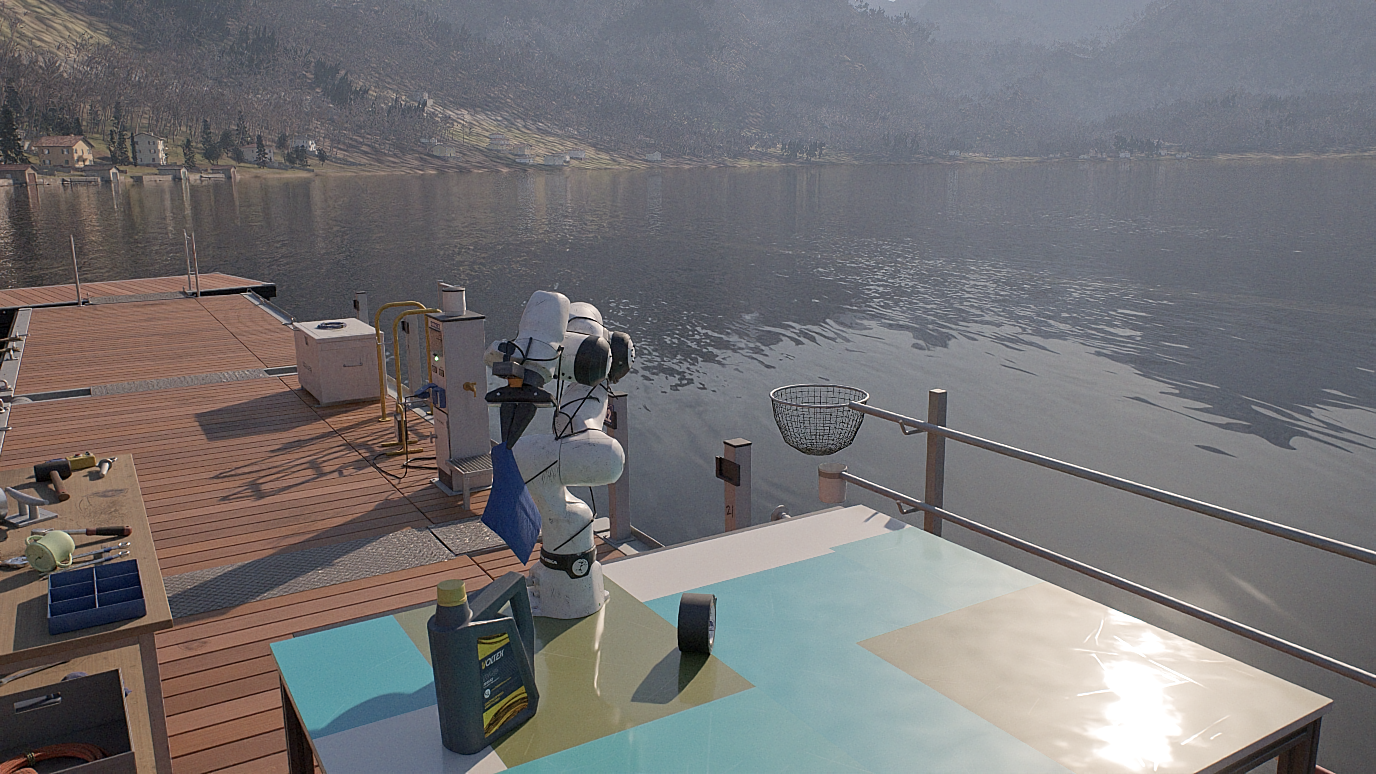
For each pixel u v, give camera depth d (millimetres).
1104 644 2023
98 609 2367
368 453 6699
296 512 5566
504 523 1772
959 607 2199
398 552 4949
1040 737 1700
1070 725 1735
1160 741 1684
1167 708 1784
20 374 9503
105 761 2500
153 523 5425
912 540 2592
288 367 9674
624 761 1648
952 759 1641
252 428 7392
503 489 1781
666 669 1946
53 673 3283
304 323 8613
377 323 7407
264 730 3402
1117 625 2104
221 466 6451
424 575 4686
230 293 16231
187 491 5956
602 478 2122
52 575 2569
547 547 2170
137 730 2941
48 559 2677
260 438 7110
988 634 2072
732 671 1935
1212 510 2261
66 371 9610
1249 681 1872
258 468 6396
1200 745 1671
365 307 9183
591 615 2185
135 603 2406
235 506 5677
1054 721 1748
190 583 4611
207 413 7869
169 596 4473
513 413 1828
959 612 2175
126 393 8619
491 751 1681
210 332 11820
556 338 1896
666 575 2392
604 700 1837
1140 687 1856
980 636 2064
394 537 5151
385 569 4741
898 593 2275
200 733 3389
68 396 8771
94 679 2927
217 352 10512
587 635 2092
